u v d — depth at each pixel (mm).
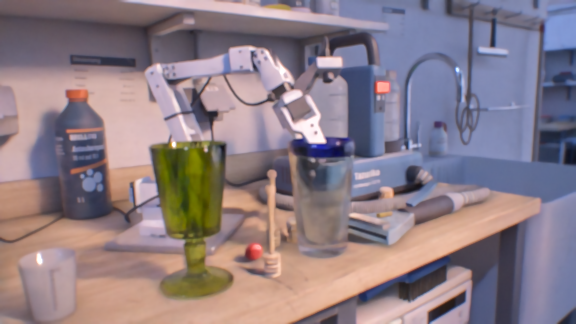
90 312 422
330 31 1037
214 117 975
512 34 1916
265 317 423
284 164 857
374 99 811
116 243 594
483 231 688
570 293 1039
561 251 941
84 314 418
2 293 469
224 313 413
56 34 803
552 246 899
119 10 730
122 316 412
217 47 1015
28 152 797
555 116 3896
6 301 449
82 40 832
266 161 1118
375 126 821
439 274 852
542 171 1335
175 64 590
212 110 899
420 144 1570
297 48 1164
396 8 1397
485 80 1812
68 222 744
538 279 892
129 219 731
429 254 596
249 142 1102
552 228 880
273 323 430
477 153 1839
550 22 3835
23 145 790
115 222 736
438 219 702
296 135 601
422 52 1515
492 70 1840
